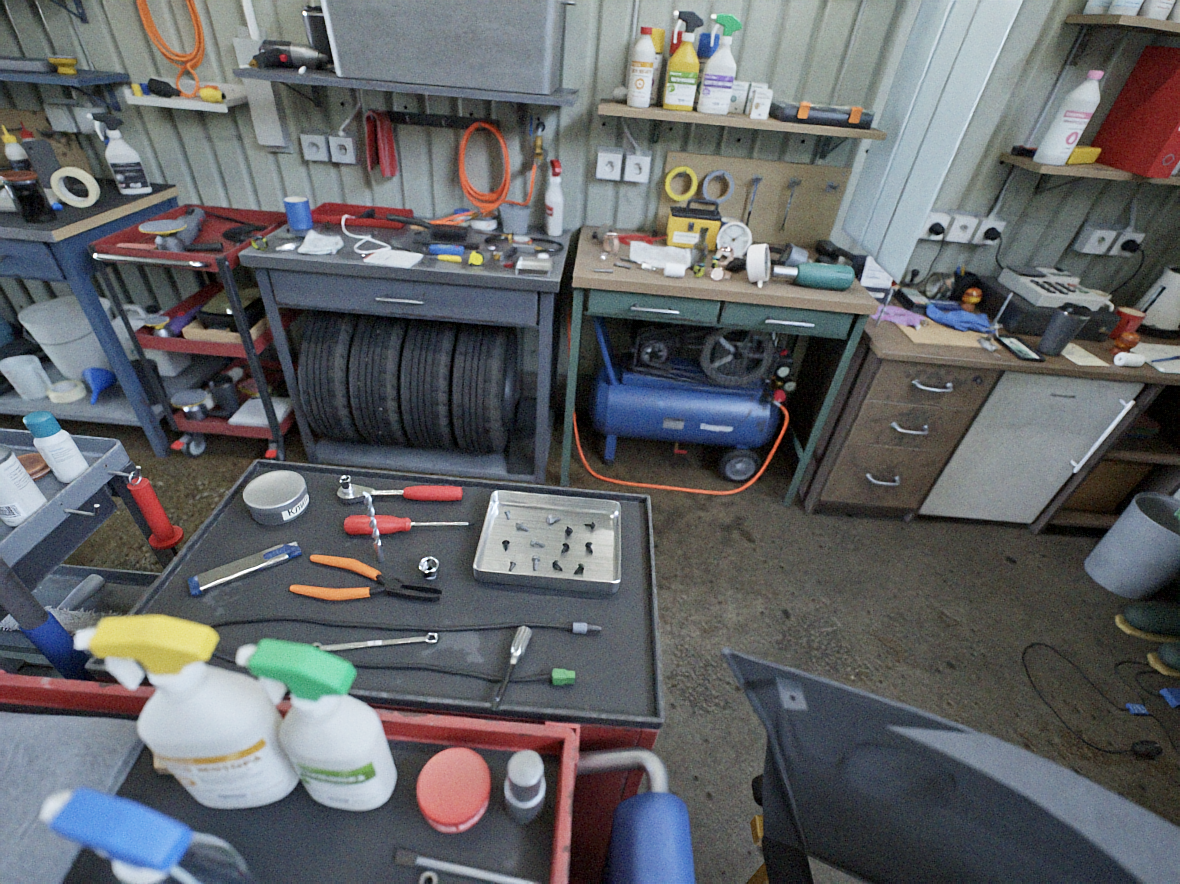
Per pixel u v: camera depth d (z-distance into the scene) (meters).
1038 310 1.864
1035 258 2.114
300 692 0.466
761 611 1.839
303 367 1.957
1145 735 1.585
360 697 0.652
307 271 1.754
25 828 0.541
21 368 2.331
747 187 1.998
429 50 1.562
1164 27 1.491
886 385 1.836
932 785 0.566
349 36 1.551
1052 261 2.112
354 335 1.973
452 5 1.494
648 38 1.623
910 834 0.625
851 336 1.795
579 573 0.826
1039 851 0.543
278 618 0.727
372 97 1.905
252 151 2.031
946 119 1.853
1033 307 1.883
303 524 0.867
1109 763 1.514
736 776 1.420
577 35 1.770
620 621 0.769
